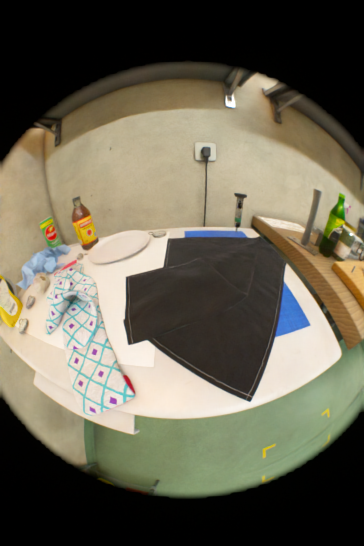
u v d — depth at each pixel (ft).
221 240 1.294
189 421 1.747
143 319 0.637
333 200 1.346
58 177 1.066
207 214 1.867
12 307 0.469
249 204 1.738
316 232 1.545
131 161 1.251
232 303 0.678
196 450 1.143
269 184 1.479
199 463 0.827
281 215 1.811
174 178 1.490
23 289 0.827
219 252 1.117
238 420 1.644
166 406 0.354
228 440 1.276
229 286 0.742
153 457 0.929
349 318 0.423
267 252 1.137
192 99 0.601
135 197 1.623
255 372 0.431
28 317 0.567
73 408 0.278
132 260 1.080
